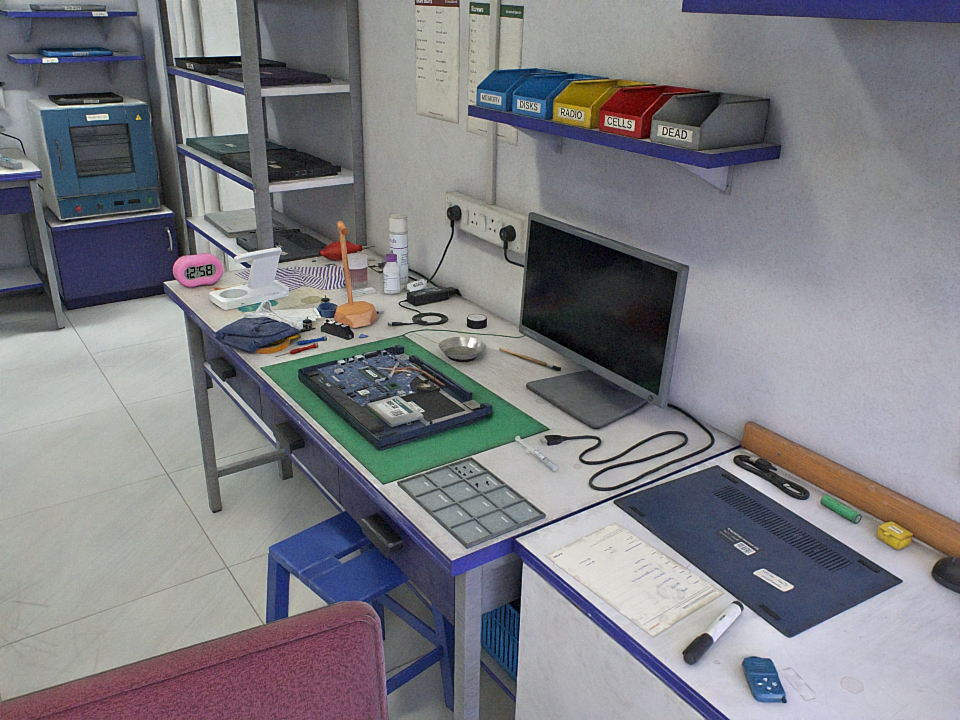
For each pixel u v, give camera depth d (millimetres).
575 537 1281
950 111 1133
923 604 1152
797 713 974
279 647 743
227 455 2973
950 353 1204
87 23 4209
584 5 1660
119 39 4313
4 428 3128
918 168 1185
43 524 2577
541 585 1241
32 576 2351
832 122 1278
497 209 2018
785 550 1254
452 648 1858
